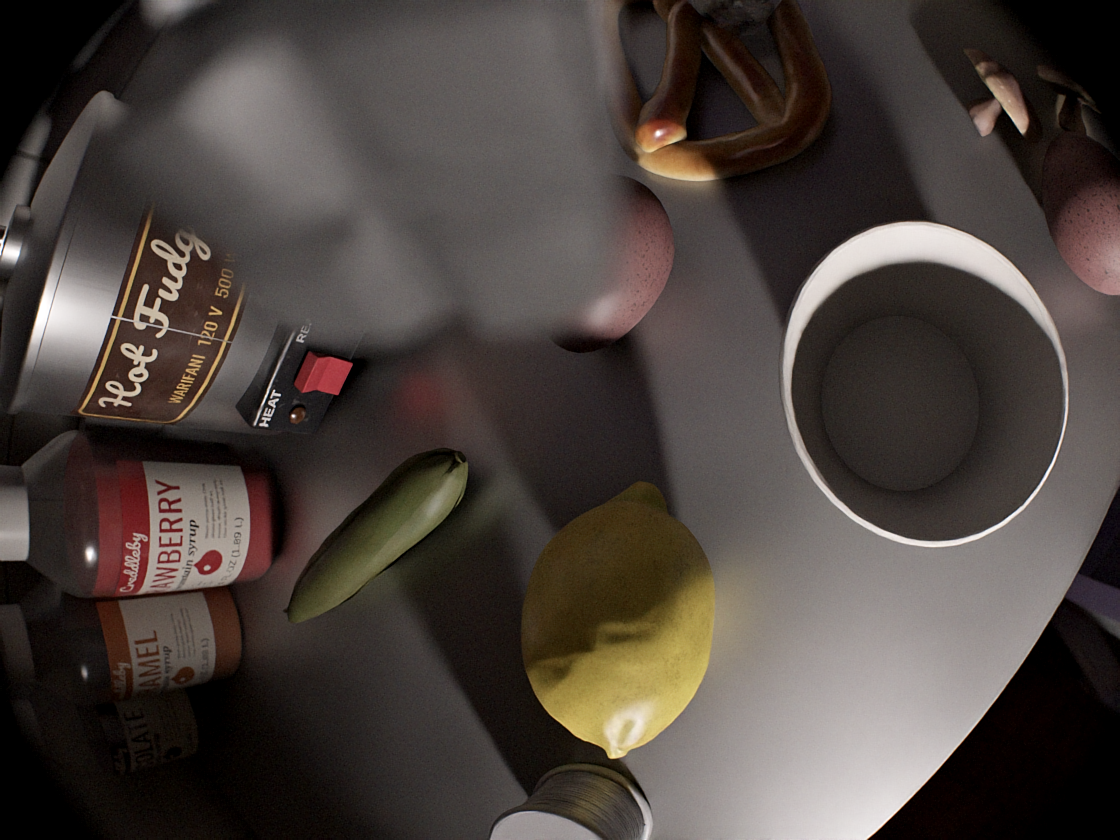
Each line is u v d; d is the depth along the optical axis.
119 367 0.186
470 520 0.282
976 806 0.789
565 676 0.171
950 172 0.194
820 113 0.206
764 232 0.231
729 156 0.223
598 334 0.221
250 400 0.257
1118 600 0.357
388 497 0.256
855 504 0.159
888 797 0.188
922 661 0.191
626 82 0.249
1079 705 0.713
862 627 0.205
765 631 0.222
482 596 0.277
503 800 0.266
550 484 0.266
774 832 0.208
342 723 0.315
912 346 0.200
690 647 0.175
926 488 0.193
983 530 0.133
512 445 0.275
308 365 0.259
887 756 0.192
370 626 0.306
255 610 0.354
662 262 0.213
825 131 0.219
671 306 0.247
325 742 0.322
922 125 0.199
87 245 0.145
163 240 0.179
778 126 0.212
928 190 0.199
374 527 0.261
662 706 0.169
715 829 0.220
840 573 0.211
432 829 0.284
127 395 0.201
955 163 0.192
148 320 0.186
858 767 0.197
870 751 0.196
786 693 0.215
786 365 0.162
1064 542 0.167
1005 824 0.740
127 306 0.173
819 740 0.206
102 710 0.274
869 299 0.191
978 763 0.811
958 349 0.191
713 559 0.233
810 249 0.223
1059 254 0.170
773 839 0.207
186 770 0.393
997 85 0.144
